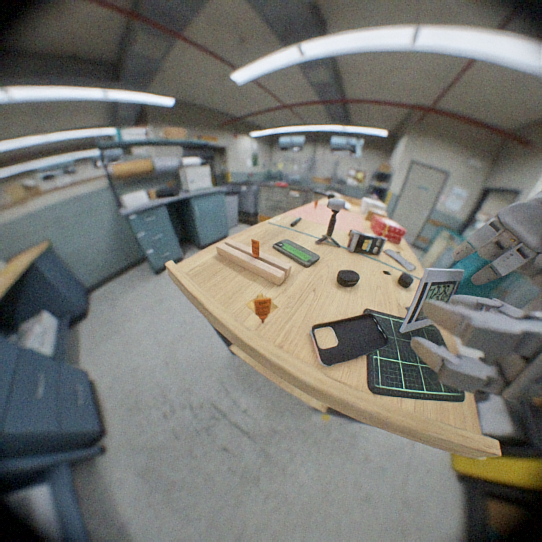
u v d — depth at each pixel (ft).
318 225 2.183
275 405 1.969
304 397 1.669
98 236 3.197
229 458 1.121
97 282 3.508
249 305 0.853
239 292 0.937
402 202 8.014
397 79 2.793
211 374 2.350
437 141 4.317
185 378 2.165
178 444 1.130
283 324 0.756
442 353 0.232
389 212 9.070
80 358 1.583
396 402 0.363
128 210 2.906
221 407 1.841
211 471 0.898
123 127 5.303
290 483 0.838
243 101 7.856
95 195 2.642
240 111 9.746
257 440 1.423
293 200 6.448
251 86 5.817
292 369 0.385
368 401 0.277
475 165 3.306
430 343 0.287
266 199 7.252
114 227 3.661
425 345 0.292
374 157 11.702
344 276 1.006
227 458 1.116
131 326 2.812
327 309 0.851
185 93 5.459
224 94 6.531
